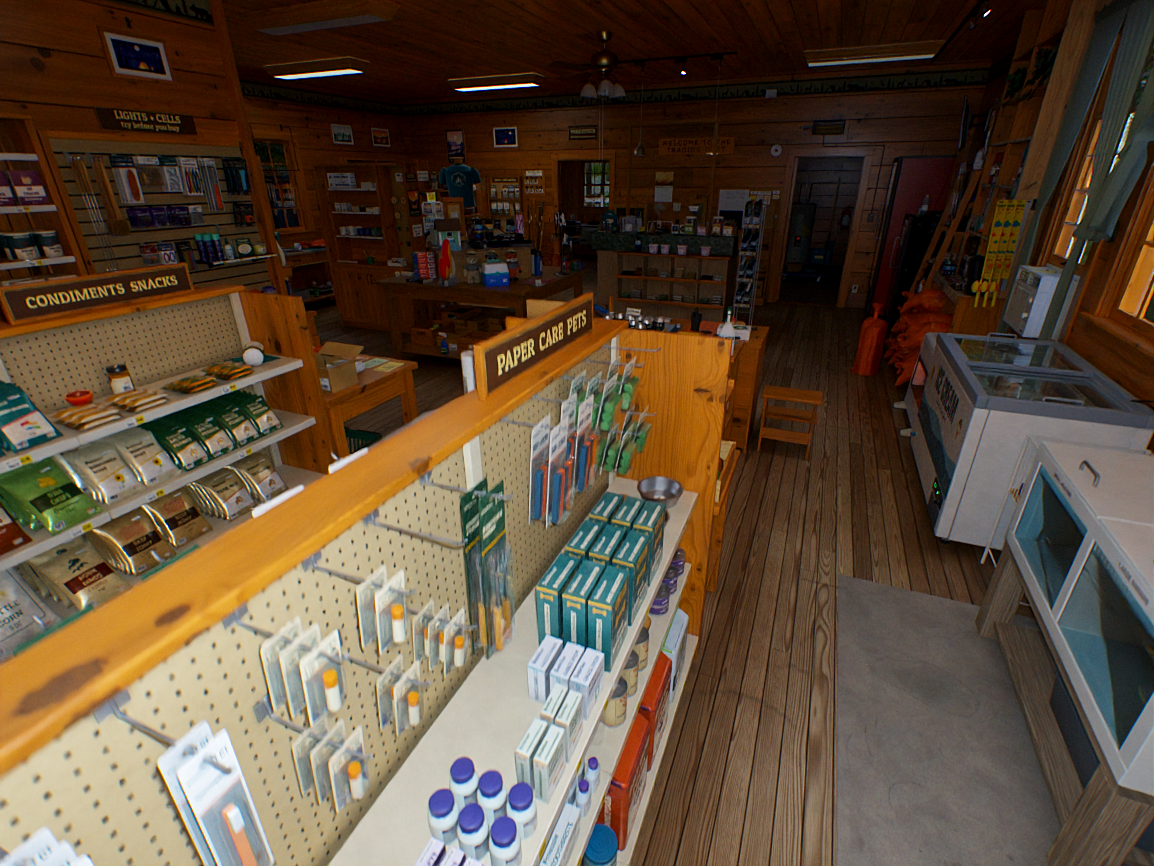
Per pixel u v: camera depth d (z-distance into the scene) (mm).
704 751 1912
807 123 7606
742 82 7715
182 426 2171
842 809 1731
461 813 894
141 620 602
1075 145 3772
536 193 9455
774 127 7773
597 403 1473
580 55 6351
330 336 6944
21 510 1752
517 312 5127
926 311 5435
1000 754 1892
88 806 571
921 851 1622
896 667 2229
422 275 5569
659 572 1570
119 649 565
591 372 1709
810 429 3759
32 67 3109
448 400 4932
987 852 1619
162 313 2227
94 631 588
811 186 11374
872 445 4067
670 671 1747
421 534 859
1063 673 1681
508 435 1279
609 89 5348
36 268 3255
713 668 2234
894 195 6898
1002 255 4193
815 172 11516
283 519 779
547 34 5405
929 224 6385
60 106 3246
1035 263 4124
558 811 993
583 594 1211
